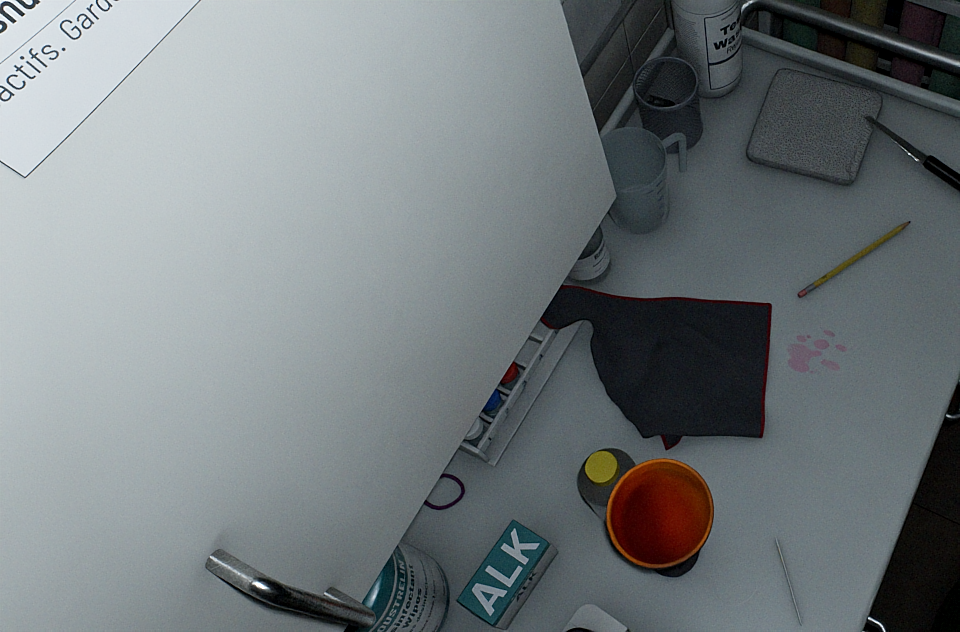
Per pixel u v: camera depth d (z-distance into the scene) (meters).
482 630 0.926
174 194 0.311
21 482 0.300
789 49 1.233
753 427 0.996
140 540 0.359
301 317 0.400
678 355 1.031
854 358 1.047
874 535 0.957
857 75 1.212
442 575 0.928
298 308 0.396
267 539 0.439
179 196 0.313
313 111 0.358
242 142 0.331
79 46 0.260
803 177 1.163
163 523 0.367
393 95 0.400
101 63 0.268
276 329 0.388
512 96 0.491
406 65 0.400
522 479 0.996
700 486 0.815
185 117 0.303
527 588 0.922
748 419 0.999
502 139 0.499
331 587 0.514
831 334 1.061
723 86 1.198
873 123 1.172
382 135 0.403
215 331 0.354
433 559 0.941
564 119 0.557
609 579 0.945
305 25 0.337
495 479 0.997
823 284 1.092
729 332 1.062
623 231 1.135
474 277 0.529
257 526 0.428
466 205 0.491
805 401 1.026
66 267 0.283
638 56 1.285
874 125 1.171
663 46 1.231
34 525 0.312
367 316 0.446
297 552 0.468
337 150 0.380
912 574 1.796
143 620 0.379
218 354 0.361
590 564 0.953
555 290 0.645
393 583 0.787
